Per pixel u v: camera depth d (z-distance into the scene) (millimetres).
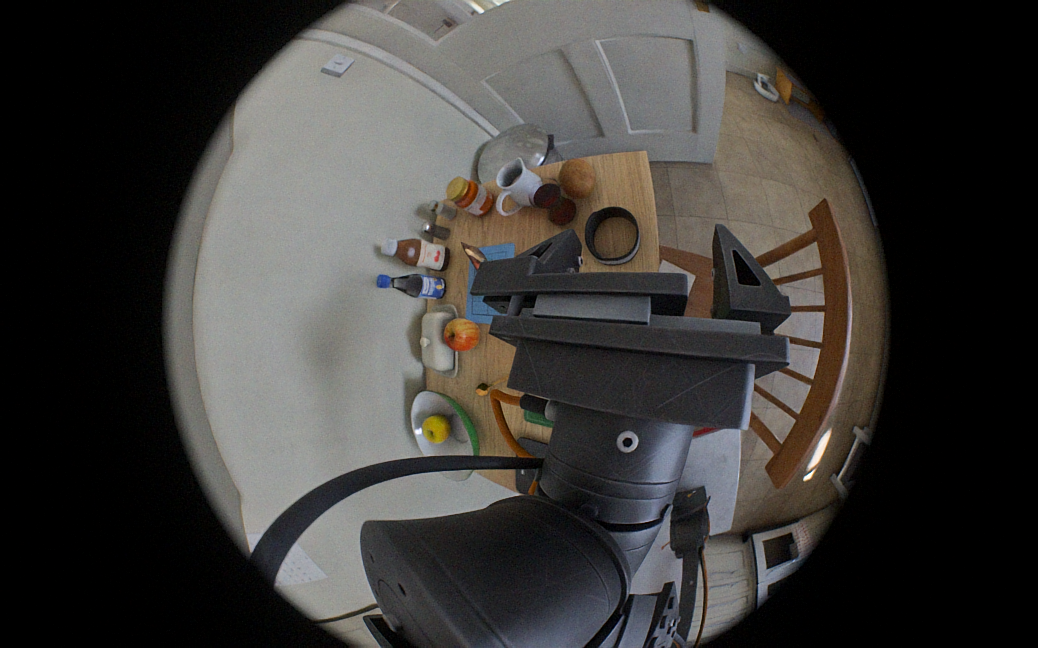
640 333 58
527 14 205
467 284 552
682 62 254
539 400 107
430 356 536
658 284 59
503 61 426
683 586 128
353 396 462
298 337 334
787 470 110
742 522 535
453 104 583
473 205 474
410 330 625
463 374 561
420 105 482
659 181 920
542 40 322
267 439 220
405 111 447
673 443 52
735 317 67
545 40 322
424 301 663
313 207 321
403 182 529
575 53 368
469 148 726
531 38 315
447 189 450
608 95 550
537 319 77
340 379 432
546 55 398
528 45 349
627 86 481
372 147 407
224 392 132
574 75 484
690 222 859
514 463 79
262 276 238
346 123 307
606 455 56
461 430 561
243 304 198
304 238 321
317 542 221
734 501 292
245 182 125
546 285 80
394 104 403
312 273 355
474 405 544
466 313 550
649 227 340
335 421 407
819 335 437
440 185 650
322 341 391
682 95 416
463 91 569
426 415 580
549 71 478
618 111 629
